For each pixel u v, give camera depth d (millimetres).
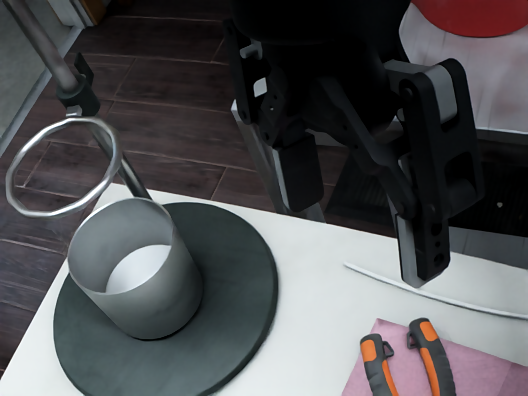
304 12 286
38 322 856
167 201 855
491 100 730
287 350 729
